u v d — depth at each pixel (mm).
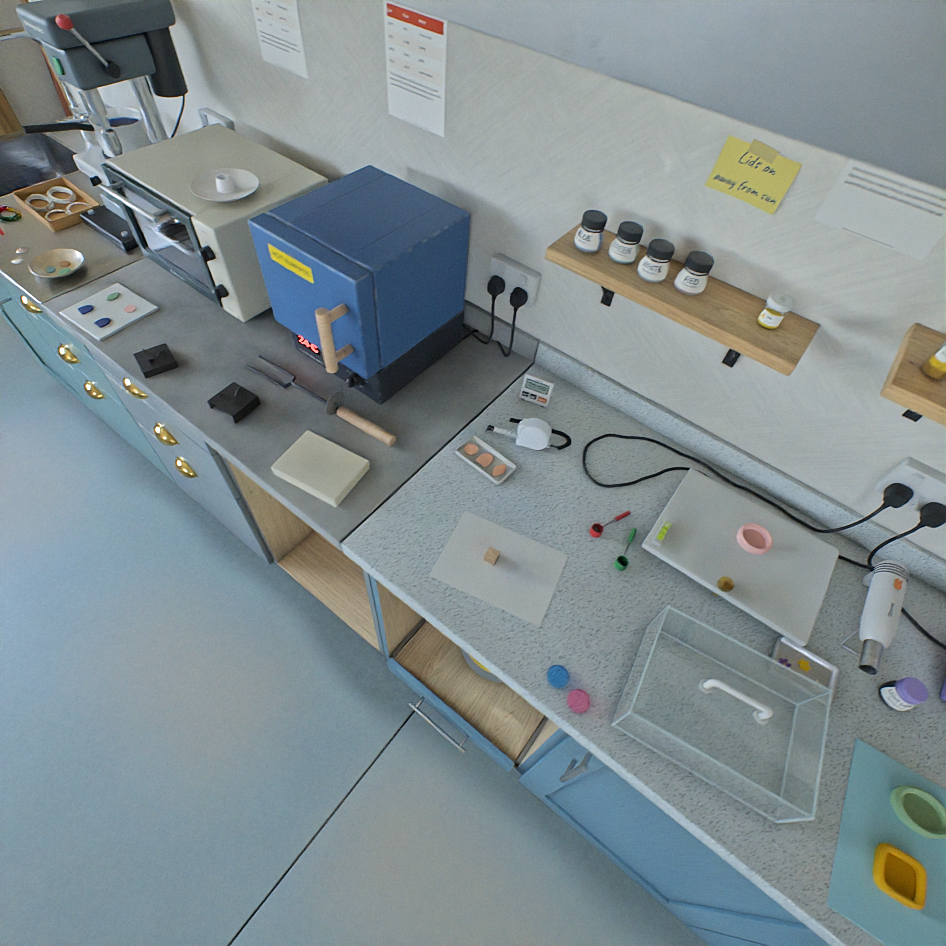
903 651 912
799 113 344
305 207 984
